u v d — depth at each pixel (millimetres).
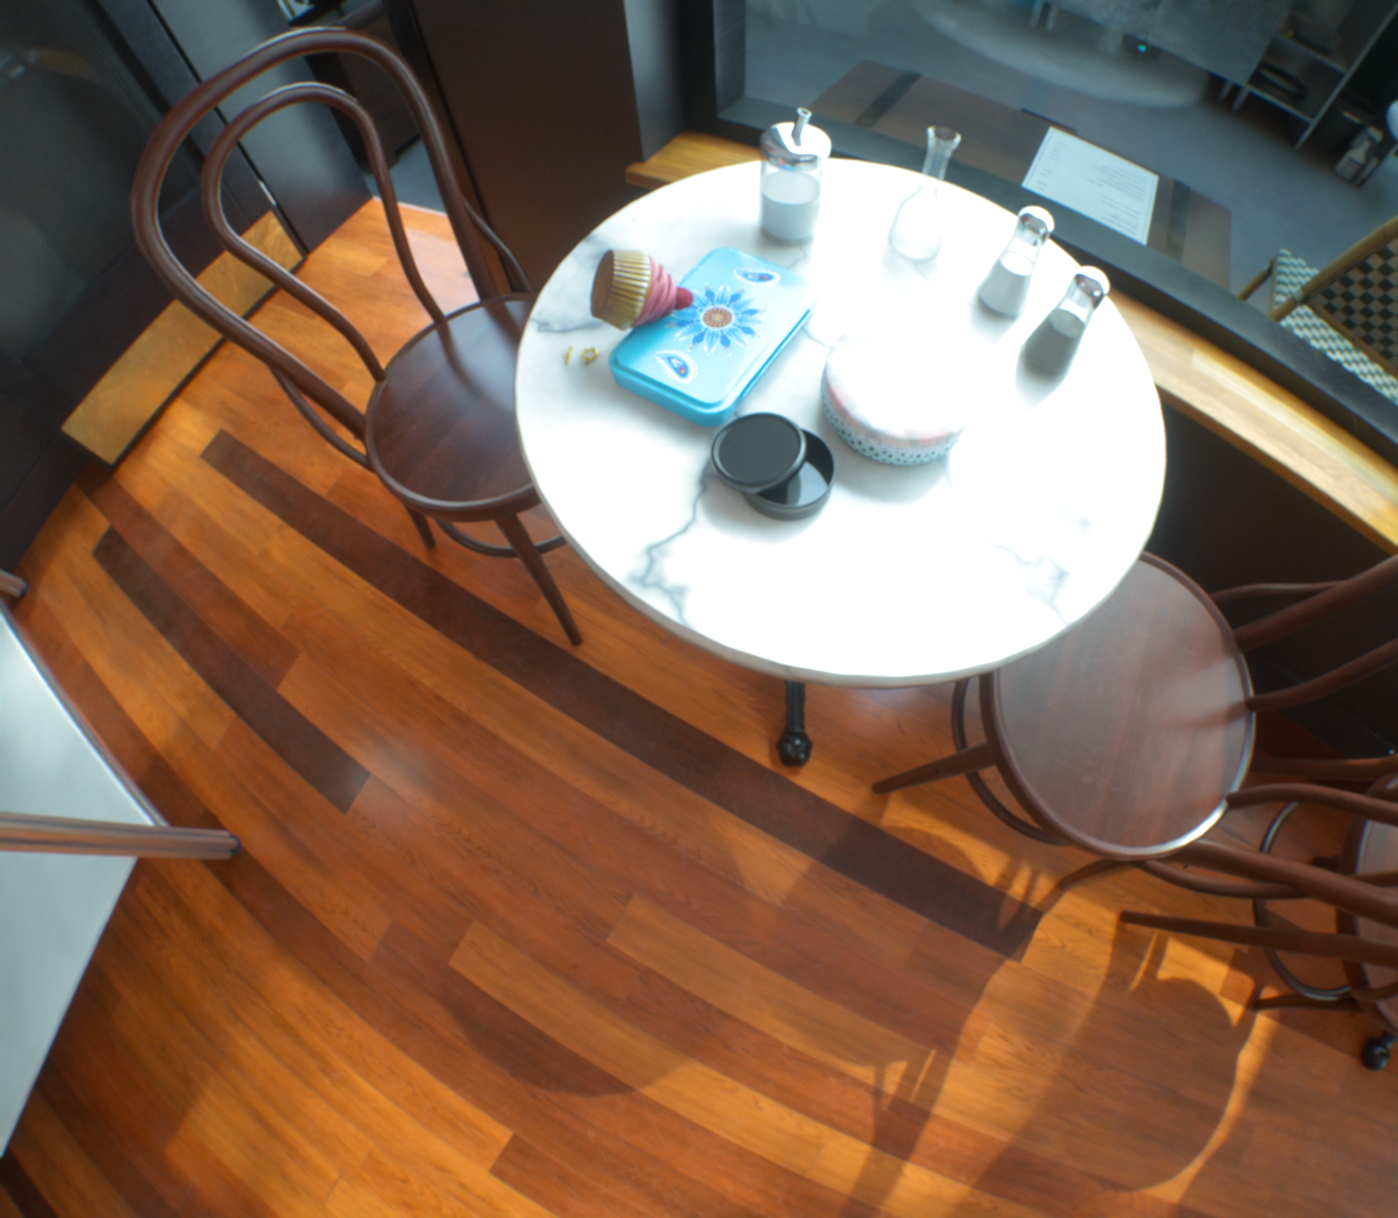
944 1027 945
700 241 560
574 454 477
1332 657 894
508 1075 930
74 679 1193
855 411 428
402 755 1131
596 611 1222
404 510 1313
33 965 753
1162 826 631
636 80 728
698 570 442
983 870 1038
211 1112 869
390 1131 883
